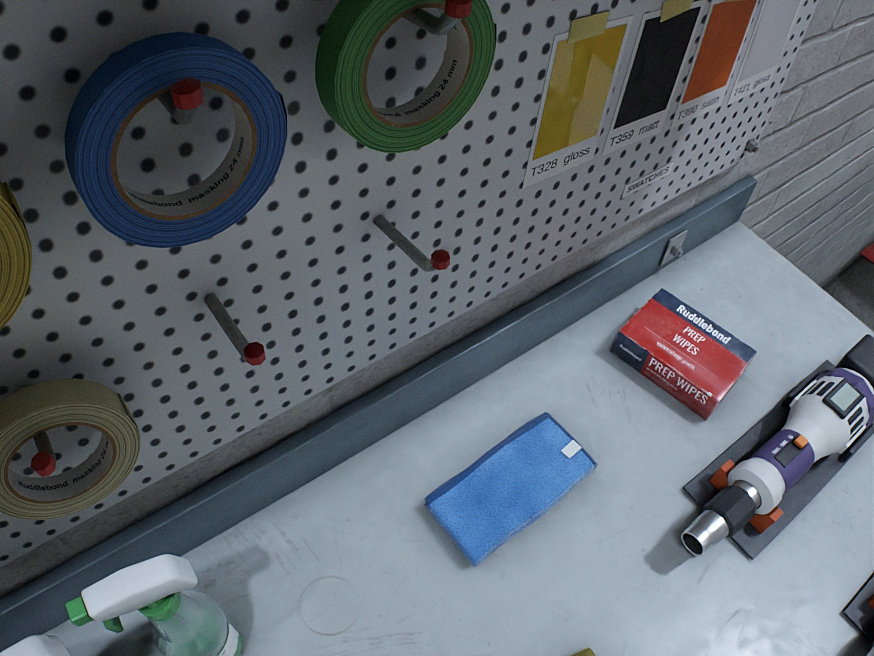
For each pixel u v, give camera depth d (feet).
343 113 1.322
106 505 1.963
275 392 2.130
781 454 2.525
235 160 1.283
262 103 1.196
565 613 2.391
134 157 1.283
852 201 5.668
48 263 1.308
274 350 1.985
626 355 3.058
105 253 1.388
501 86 1.816
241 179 1.269
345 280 1.973
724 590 2.463
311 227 1.738
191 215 1.247
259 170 1.282
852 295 7.520
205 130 1.348
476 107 1.814
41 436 1.379
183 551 2.401
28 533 1.809
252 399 2.078
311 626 2.306
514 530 2.492
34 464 1.258
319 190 1.668
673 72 2.292
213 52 1.078
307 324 2.000
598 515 2.635
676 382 2.922
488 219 2.217
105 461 1.585
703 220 3.381
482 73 1.480
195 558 2.420
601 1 1.818
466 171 1.977
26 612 2.023
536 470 2.644
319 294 1.942
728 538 2.595
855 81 3.699
